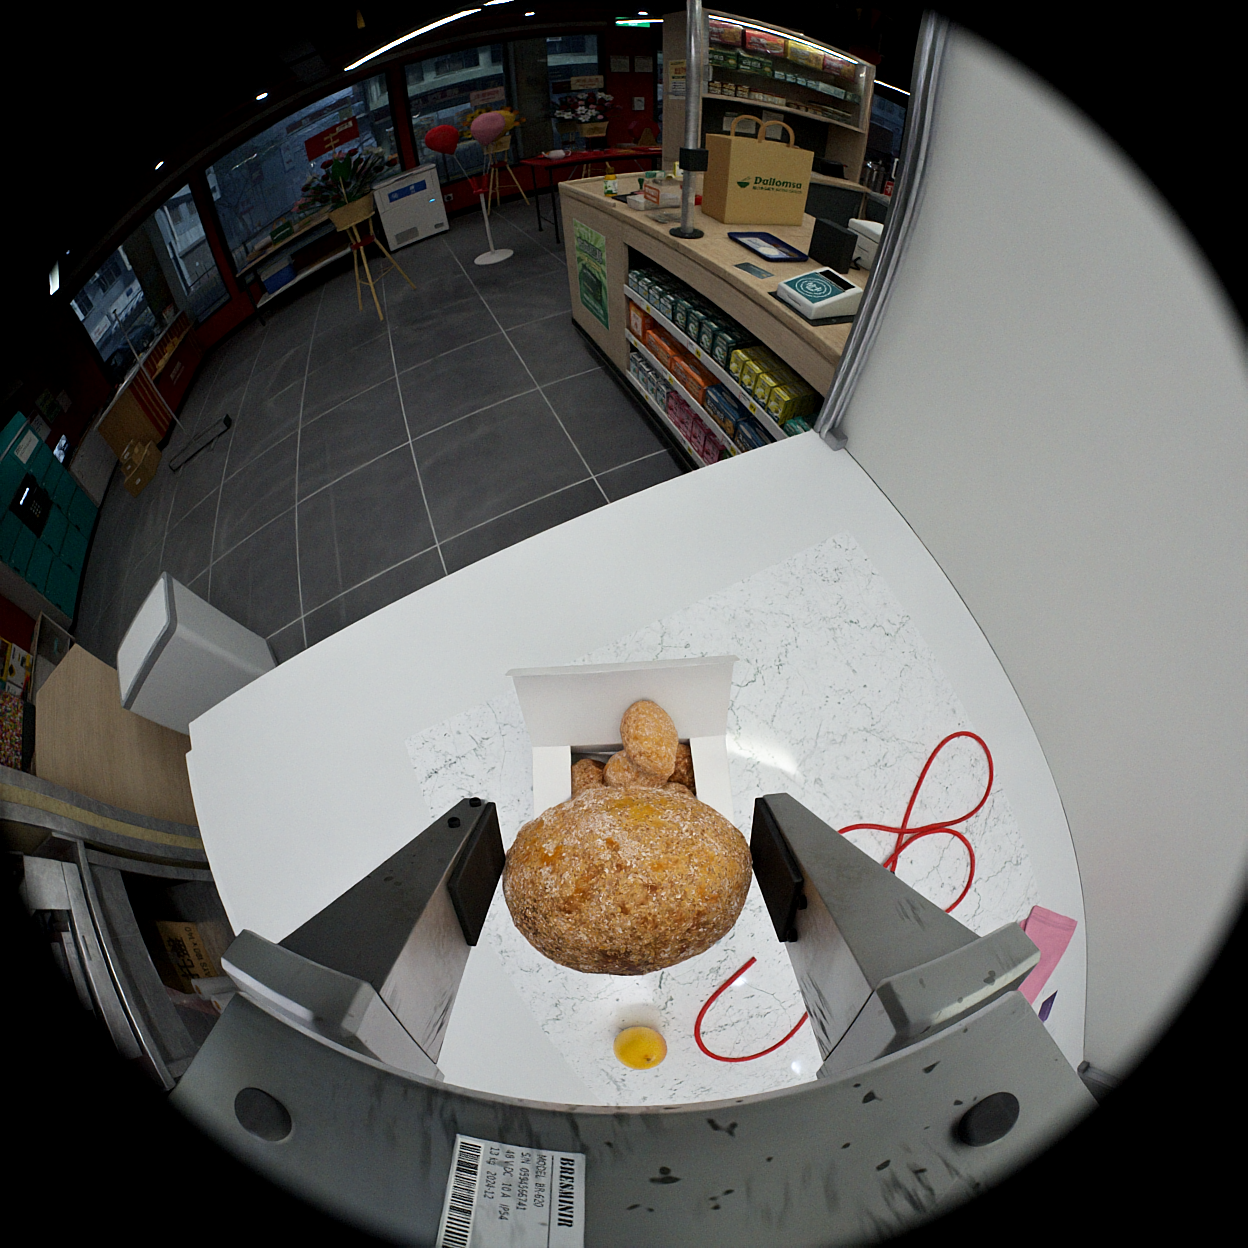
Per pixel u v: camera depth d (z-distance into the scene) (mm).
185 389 2244
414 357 2001
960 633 575
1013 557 470
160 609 764
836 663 560
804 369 759
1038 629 461
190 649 852
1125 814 297
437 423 1763
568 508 1557
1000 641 543
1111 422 234
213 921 754
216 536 1588
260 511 1625
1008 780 482
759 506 659
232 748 506
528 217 2960
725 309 868
